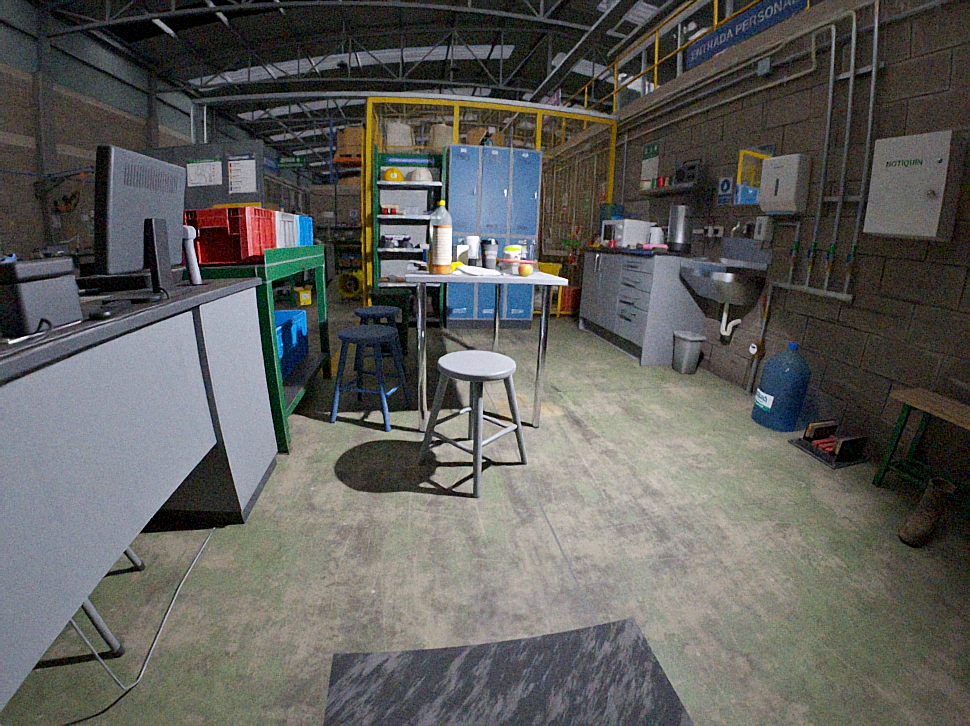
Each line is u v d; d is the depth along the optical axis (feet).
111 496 1.954
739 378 8.508
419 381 5.785
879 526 3.676
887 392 5.015
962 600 2.471
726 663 2.422
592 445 5.826
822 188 5.805
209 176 11.565
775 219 7.173
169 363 2.688
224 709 1.993
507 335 12.431
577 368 9.439
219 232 4.297
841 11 4.744
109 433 1.990
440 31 31.836
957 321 3.911
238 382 3.814
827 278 5.925
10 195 16.960
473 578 3.366
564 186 19.171
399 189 12.635
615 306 11.045
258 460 4.253
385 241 12.794
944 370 4.115
